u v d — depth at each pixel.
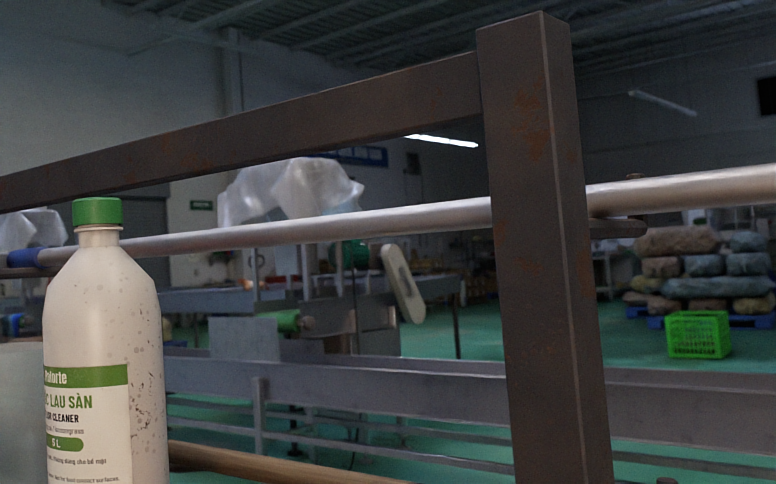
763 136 19.004
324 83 18.083
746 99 19.271
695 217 17.819
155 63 14.394
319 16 15.053
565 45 0.437
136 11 13.821
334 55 18.019
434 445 4.027
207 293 4.490
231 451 0.740
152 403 0.491
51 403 0.488
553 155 0.412
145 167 0.675
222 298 4.390
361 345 3.800
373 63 18.781
